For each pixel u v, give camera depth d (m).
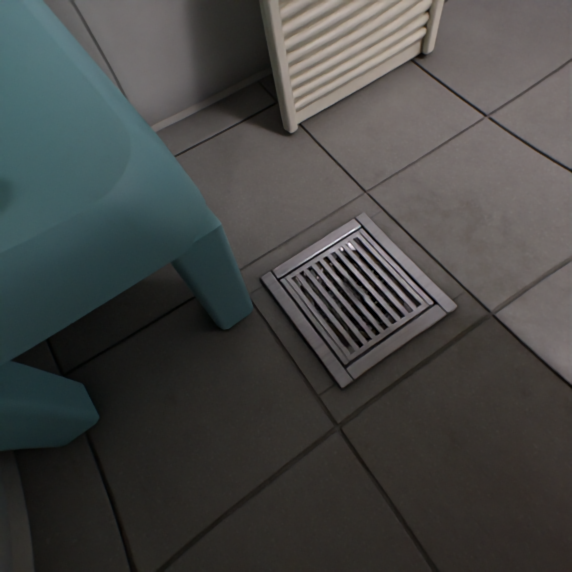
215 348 0.374
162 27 0.423
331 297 0.387
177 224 0.220
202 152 0.485
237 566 0.300
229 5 0.447
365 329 0.366
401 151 0.468
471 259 0.400
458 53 0.531
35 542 0.317
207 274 0.273
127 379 0.365
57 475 0.334
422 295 0.378
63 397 0.308
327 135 0.486
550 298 0.378
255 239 0.426
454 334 0.367
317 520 0.309
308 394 0.350
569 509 0.308
